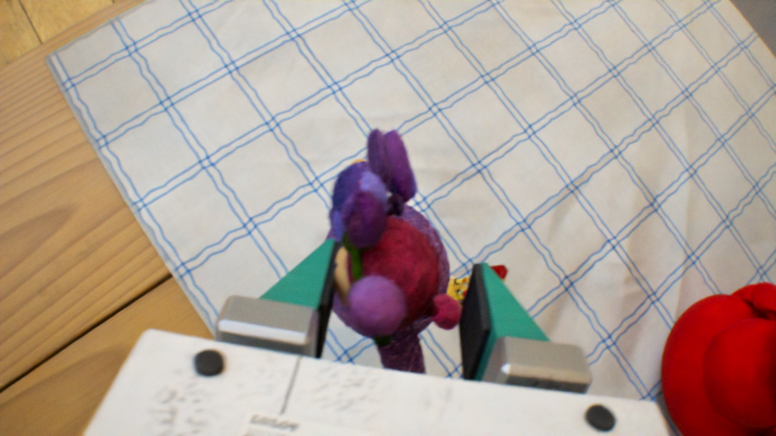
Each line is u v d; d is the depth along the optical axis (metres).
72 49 0.333
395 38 0.369
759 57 0.421
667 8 0.418
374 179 0.138
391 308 0.119
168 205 0.317
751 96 0.409
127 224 0.312
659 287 0.351
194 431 0.088
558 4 0.399
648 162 0.374
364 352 0.312
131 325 0.297
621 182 0.367
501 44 0.381
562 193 0.357
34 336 0.287
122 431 0.085
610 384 0.329
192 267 0.310
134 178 0.318
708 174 0.381
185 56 0.343
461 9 0.384
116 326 0.296
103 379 0.287
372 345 0.314
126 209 0.314
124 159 0.320
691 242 0.363
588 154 0.368
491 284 0.148
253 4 0.360
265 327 0.115
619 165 0.369
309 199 0.331
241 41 0.352
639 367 0.334
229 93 0.341
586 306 0.339
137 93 0.332
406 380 0.106
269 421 0.092
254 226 0.322
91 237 0.306
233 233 0.319
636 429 0.101
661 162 0.376
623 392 0.328
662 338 0.342
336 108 0.349
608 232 0.355
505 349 0.119
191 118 0.333
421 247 0.143
